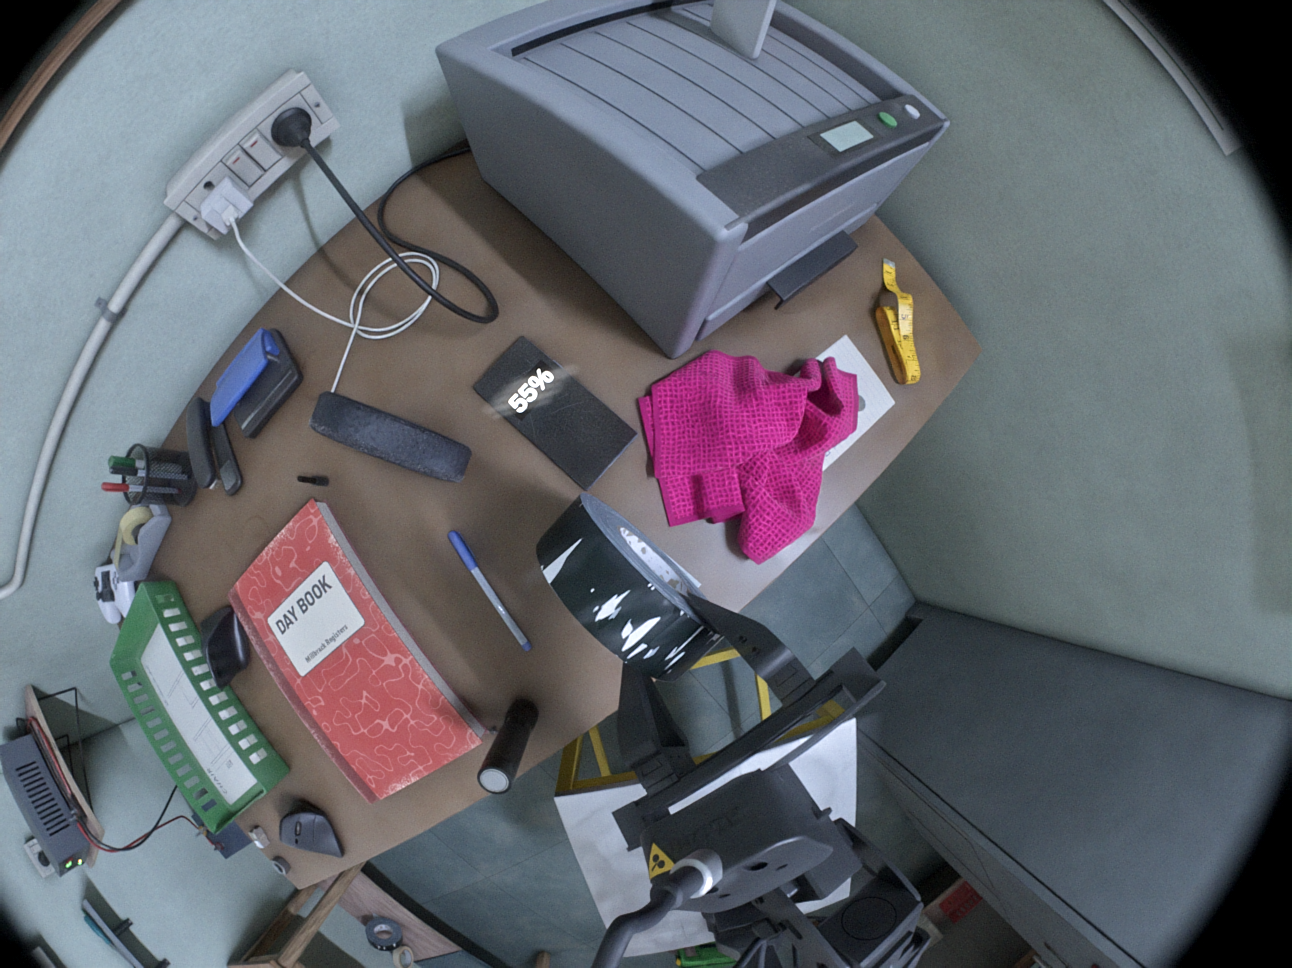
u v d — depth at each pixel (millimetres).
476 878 1148
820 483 404
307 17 141
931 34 167
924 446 735
